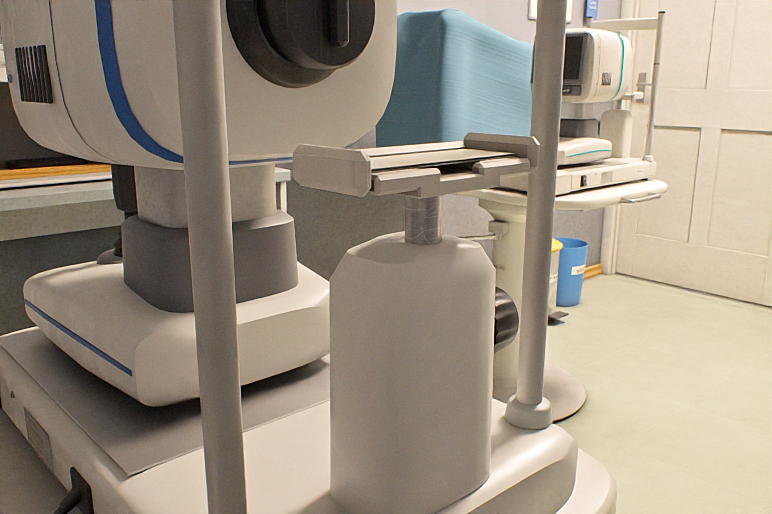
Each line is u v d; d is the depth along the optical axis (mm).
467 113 2078
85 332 509
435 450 373
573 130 1978
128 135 405
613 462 1945
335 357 370
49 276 605
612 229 3767
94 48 385
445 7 2698
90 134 423
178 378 476
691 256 3529
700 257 3495
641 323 3066
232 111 408
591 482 524
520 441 458
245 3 390
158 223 504
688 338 2890
